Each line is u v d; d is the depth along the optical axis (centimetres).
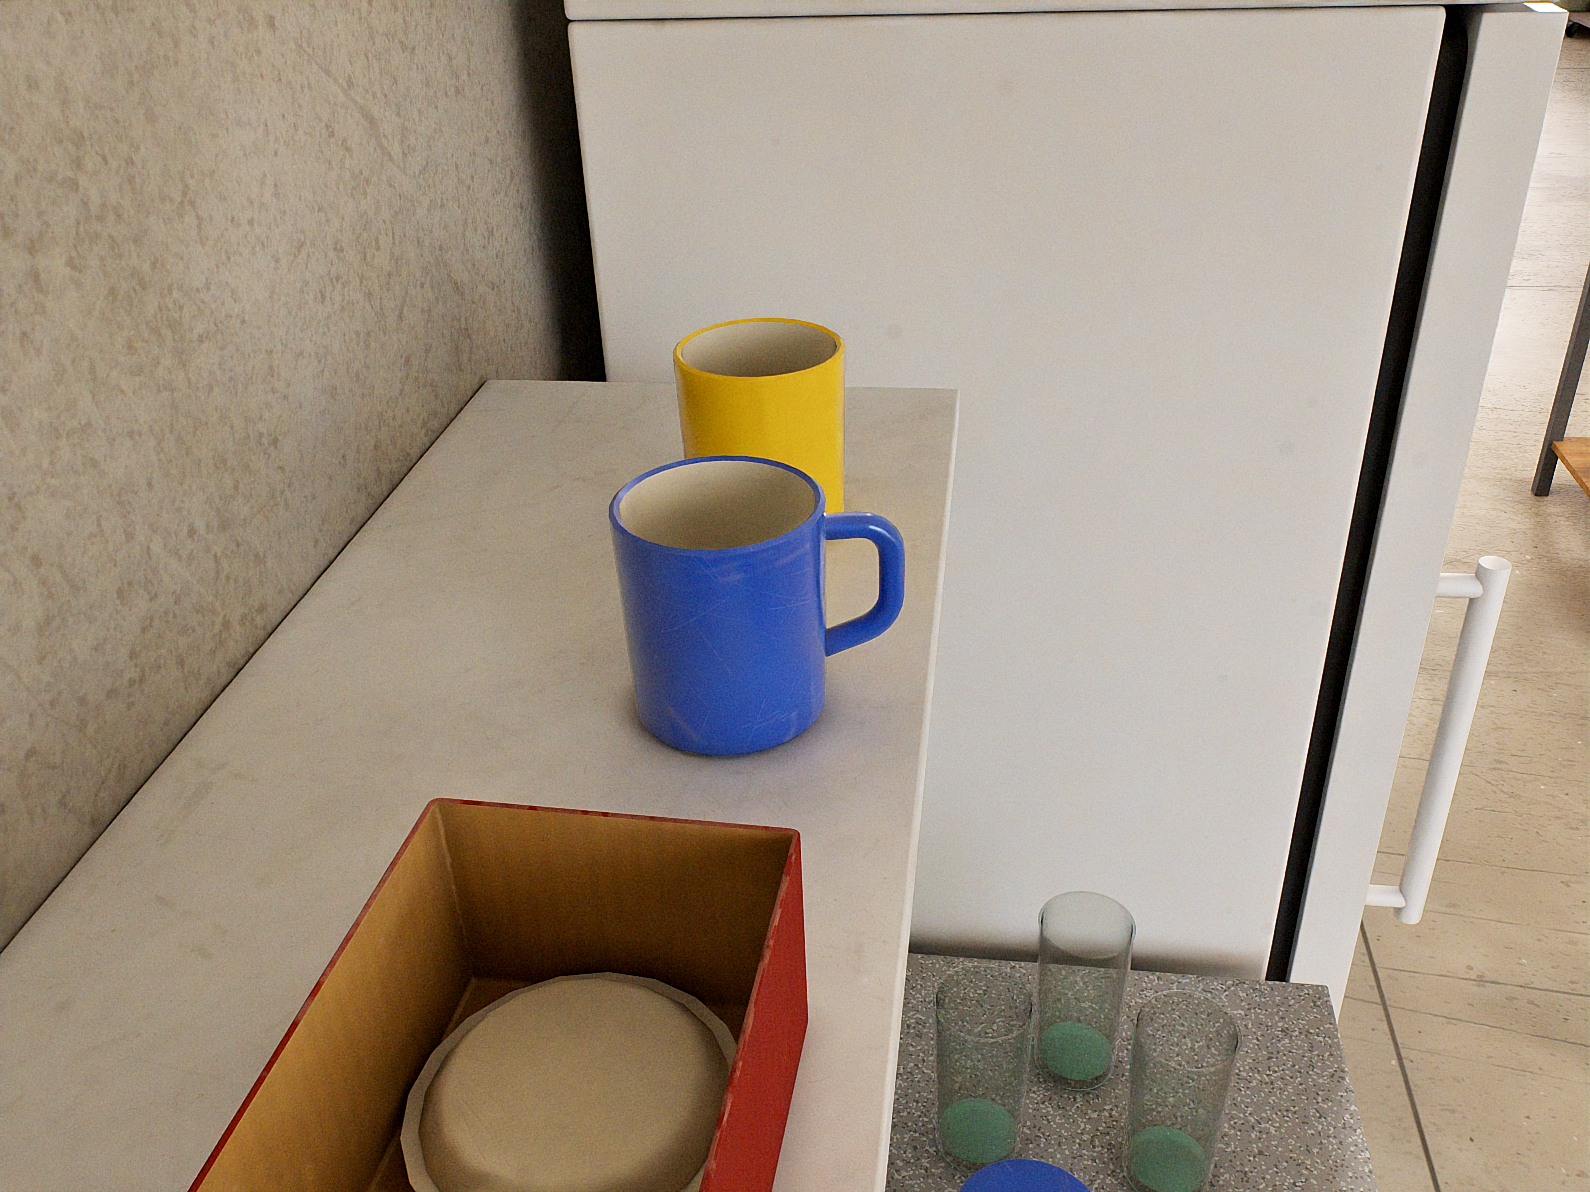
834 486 68.1
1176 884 114.1
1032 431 95.8
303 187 65.3
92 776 51.6
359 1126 37.3
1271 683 103.2
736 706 52.9
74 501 50.0
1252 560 98.4
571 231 106.1
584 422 82.9
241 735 57.0
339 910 48.0
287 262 64.2
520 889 42.2
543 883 41.9
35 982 45.6
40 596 48.4
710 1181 29.7
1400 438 92.4
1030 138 86.0
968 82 84.9
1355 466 93.8
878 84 85.7
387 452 75.5
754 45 85.5
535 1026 40.0
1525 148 82.4
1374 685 102.1
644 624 52.3
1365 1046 219.9
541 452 79.5
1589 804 267.2
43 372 48.1
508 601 65.4
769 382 63.2
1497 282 86.5
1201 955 117.6
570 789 53.2
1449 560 347.6
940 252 90.4
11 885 47.5
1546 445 368.2
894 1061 42.4
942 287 91.6
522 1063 38.8
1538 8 79.7
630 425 82.3
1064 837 113.3
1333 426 92.6
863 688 58.2
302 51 64.7
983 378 94.3
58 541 49.2
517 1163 36.1
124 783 53.5
